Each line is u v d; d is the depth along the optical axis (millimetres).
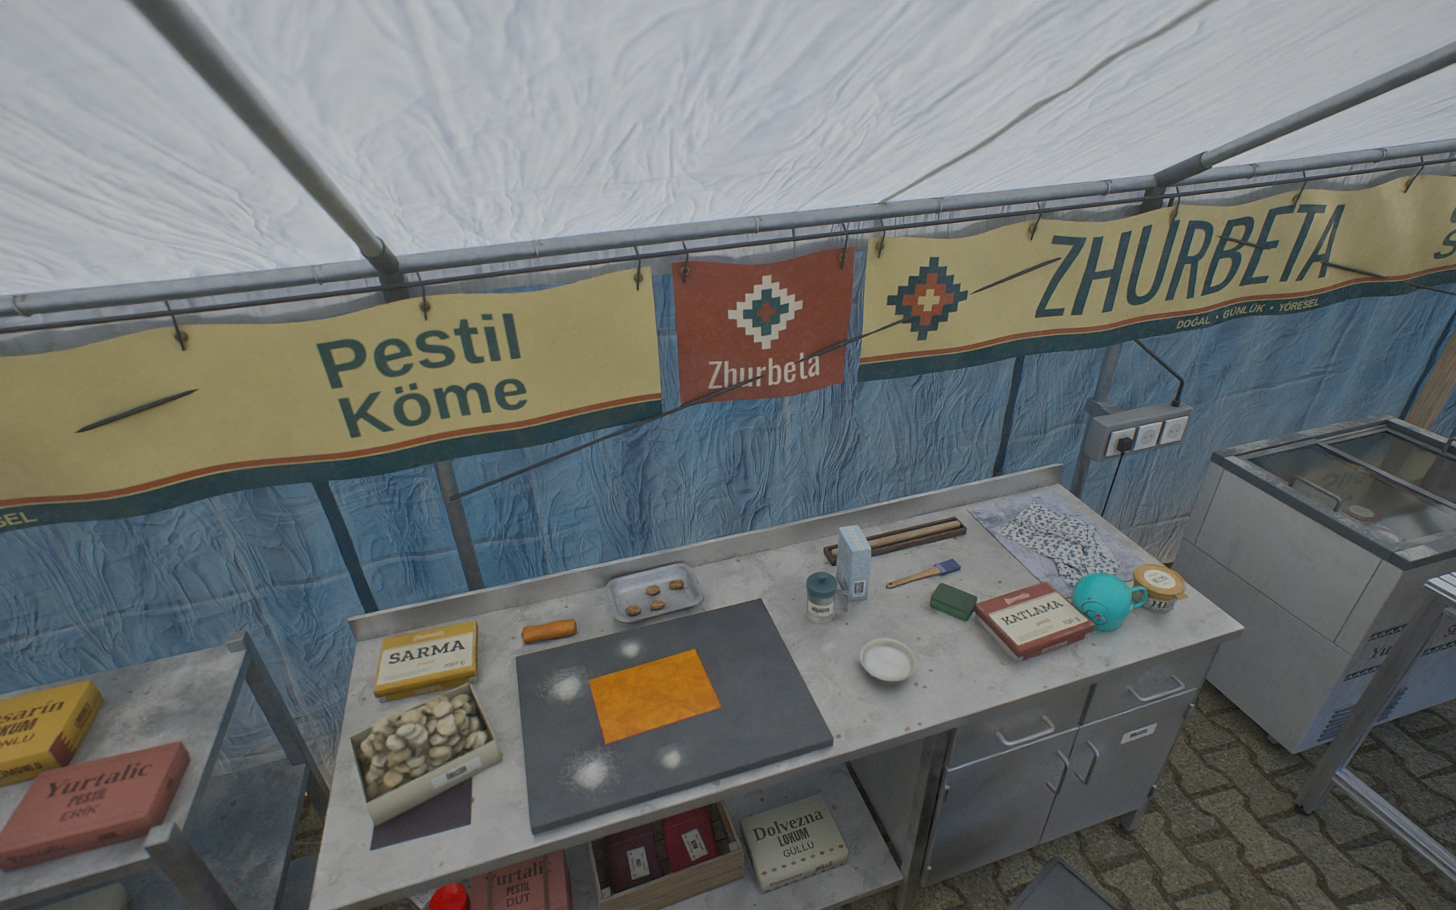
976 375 2231
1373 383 2866
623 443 1979
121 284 1401
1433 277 2498
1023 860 2024
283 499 1748
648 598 1779
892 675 1519
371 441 1637
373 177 1091
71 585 1727
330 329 1495
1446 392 2366
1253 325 2469
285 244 1331
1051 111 1264
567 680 1535
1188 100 1369
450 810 1311
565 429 1789
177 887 1237
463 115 932
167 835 1188
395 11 701
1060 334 2122
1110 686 1599
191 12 626
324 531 1826
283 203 1137
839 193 1605
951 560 1850
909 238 1796
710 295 1719
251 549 1812
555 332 1654
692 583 1790
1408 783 2192
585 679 1537
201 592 1813
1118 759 1789
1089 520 1983
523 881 1691
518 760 1398
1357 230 2273
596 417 1803
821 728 1411
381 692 1508
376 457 1658
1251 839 2056
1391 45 1318
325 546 1842
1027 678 1527
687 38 807
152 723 1418
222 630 1880
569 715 1458
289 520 1776
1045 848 2050
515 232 1505
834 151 1270
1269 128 1659
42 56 699
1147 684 1646
